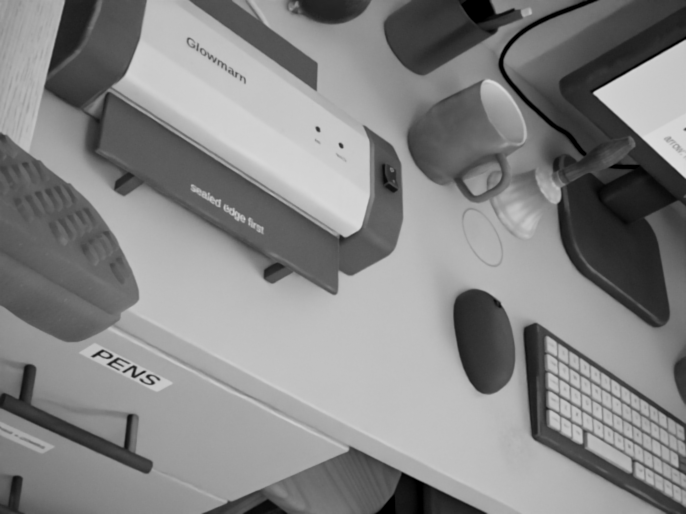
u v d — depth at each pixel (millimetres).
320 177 999
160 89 899
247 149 950
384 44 1314
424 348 1124
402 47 1311
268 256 960
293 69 1091
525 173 1345
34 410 905
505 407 1185
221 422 993
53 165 870
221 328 932
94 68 871
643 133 1363
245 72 975
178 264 926
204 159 943
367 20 1309
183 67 918
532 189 1330
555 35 1498
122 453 953
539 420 1198
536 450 1194
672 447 1377
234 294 960
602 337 1406
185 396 961
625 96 1317
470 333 1161
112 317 152
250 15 1076
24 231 124
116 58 875
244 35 1056
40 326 145
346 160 1030
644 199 1519
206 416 985
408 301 1137
